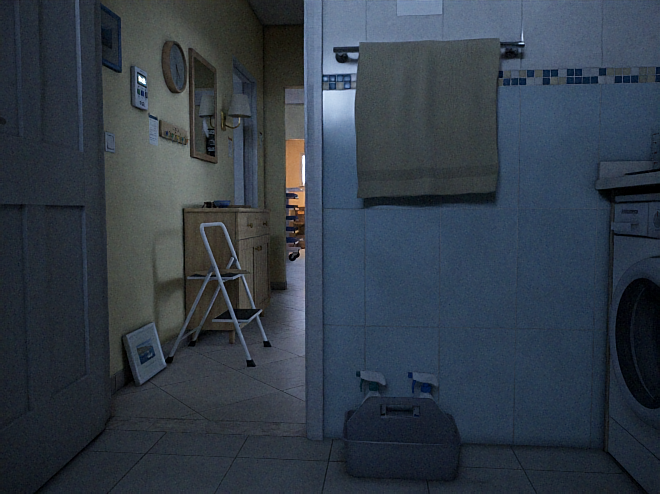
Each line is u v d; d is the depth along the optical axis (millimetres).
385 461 1580
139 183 2593
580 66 1716
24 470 1449
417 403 1675
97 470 1643
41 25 1554
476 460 1706
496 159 1650
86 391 1800
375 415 1690
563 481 1573
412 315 1816
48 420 1567
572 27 1711
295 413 2104
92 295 1842
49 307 1597
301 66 5275
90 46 1827
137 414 2096
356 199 1809
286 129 9150
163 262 2885
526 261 1770
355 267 1824
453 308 1801
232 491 1518
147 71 2676
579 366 1774
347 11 1774
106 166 2280
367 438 1697
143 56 2630
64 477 1600
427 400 1671
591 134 1726
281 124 5328
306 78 1799
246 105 3885
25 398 1477
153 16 2744
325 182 1816
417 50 1672
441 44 1661
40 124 1526
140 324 2611
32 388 1489
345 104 1794
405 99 1673
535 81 1732
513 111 1744
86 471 1636
